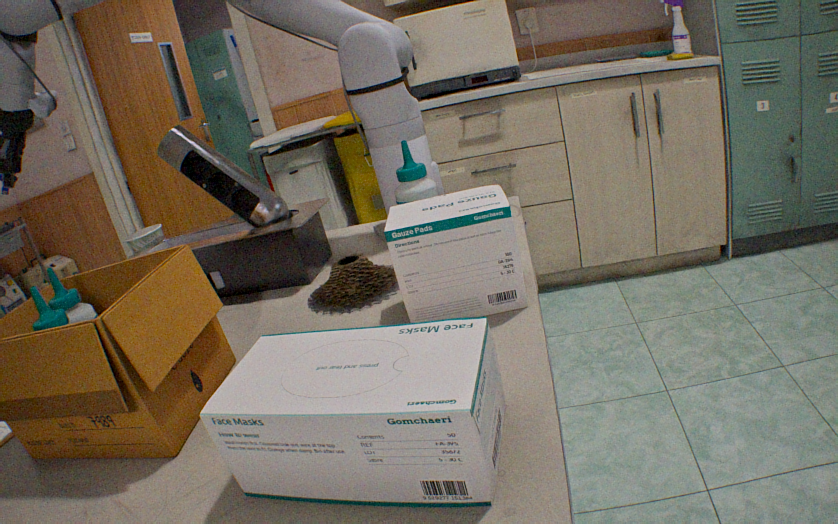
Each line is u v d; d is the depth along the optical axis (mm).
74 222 2754
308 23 727
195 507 349
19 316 464
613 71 1637
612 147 1778
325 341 377
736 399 1256
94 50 2464
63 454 431
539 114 1761
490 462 309
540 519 283
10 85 670
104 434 409
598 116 1735
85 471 411
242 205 740
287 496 340
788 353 1344
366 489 317
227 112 4761
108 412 370
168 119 3184
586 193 1867
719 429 1181
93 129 2506
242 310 694
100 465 417
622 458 1204
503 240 492
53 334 356
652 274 2024
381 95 702
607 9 1970
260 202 709
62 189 2660
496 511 297
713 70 1592
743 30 1531
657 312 1764
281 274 723
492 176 1884
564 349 1712
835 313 1432
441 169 1895
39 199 2712
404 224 495
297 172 2079
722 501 981
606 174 1825
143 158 2893
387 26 687
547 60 2085
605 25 2003
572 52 2071
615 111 1718
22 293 2459
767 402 1202
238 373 360
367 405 293
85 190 2645
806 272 1704
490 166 1868
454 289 515
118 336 363
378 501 320
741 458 1070
